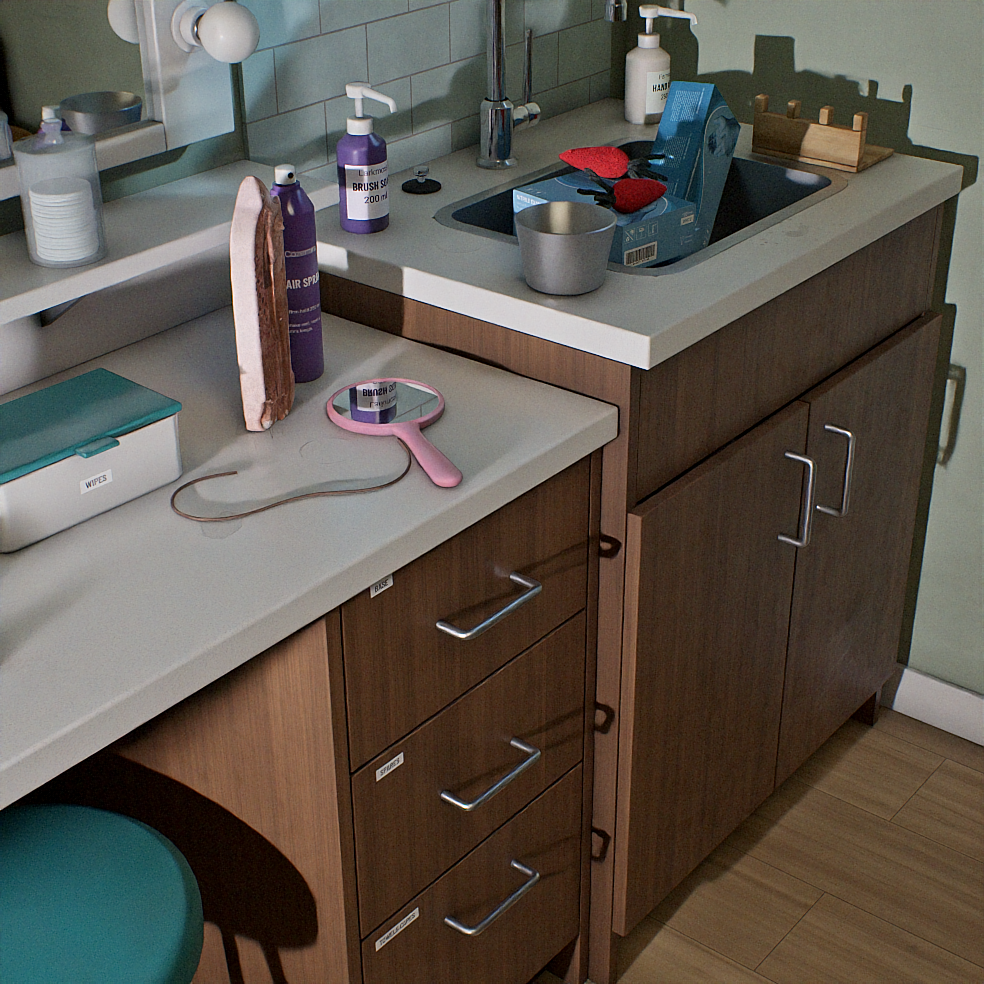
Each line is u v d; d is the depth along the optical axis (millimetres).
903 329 2079
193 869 1680
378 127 1971
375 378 1670
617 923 1917
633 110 2201
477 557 1525
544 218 1694
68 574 1332
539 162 2055
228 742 1543
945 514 2298
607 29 2280
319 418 1588
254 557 1354
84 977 1358
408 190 1946
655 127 2192
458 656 1550
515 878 1768
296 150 1874
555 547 1630
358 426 1550
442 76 2035
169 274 1766
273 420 1570
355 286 1788
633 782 1816
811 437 1917
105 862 1484
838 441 1982
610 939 1934
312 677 1416
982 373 2179
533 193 1870
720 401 1750
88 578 1326
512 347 1673
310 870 1536
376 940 1584
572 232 1702
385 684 1469
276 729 1482
